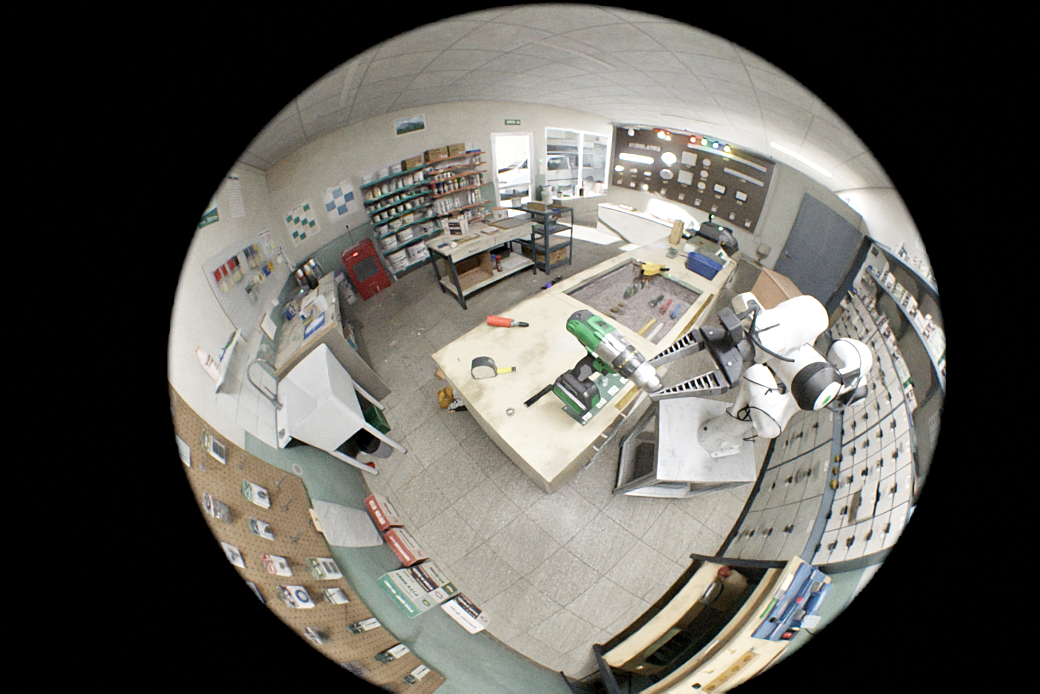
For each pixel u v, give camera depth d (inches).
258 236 25.39
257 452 14.87
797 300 9.97
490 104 76.27
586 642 24.27
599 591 35.20
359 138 45.92
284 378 32.47
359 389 53.38
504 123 95.62
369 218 90.01
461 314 94.36
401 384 71.71
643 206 130.22
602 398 28.68
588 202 188.61
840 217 33.78
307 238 65.29
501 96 68.50
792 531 20.46
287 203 40.06
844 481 17.04
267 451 17.93
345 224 80.48
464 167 107.63
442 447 58.86
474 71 28.53
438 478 53.12
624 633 25.44
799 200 52.96
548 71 37.01
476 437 61.35
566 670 16.47
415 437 60.11
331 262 87.70
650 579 36.12
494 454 58.48
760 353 11.65
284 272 51.68
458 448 59.00
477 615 27.18
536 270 111.99
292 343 37.49
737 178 72.15
